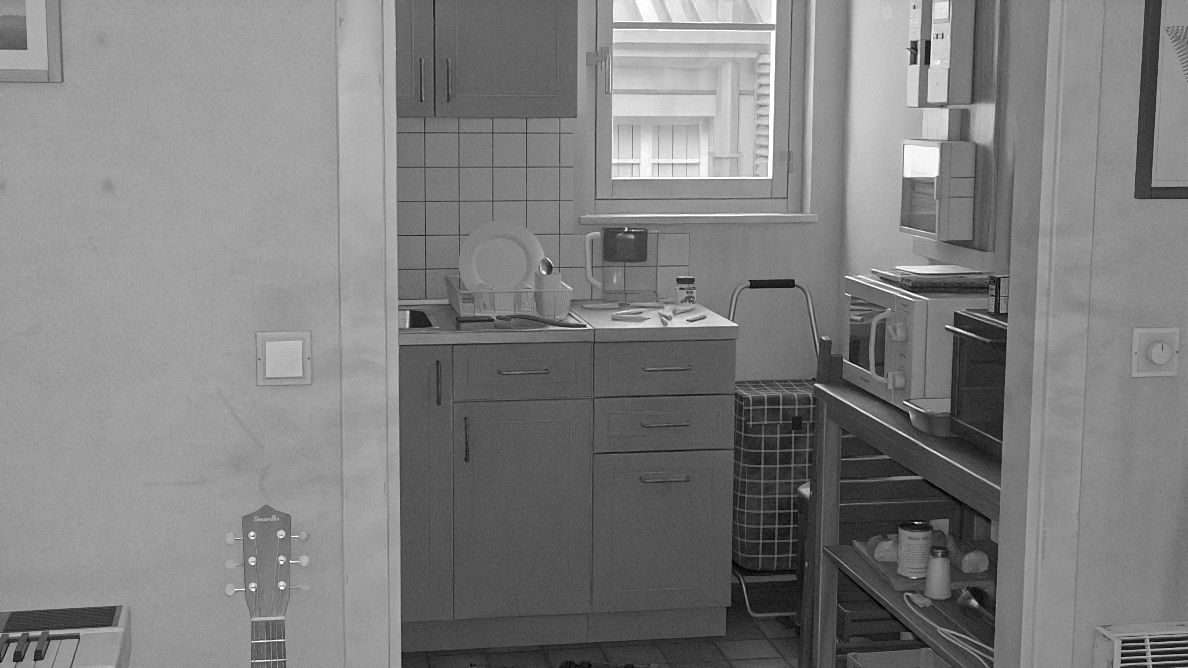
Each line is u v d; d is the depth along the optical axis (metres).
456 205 5.079
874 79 4.985
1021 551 2.840
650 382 4.668
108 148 2.481
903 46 4.751
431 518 4.614
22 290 2.488
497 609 4.683
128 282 2.513
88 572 2.563
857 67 5.129
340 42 2.502
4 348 2.495
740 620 5.021
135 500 2.560
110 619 2.412
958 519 4.248
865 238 5.087
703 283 5.256
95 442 2.537
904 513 4.207
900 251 4.802
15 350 2.498
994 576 3.827
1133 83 2.747
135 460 2.551
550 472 4.655
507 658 4.676
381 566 2.625
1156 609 2.888
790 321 5.323
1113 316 2.798
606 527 4.705
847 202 5.241
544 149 5.101
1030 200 2.780
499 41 4.713
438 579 4.642
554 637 4.787
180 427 2.556
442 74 4.698
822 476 4.048
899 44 4.781
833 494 4.057
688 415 4.701
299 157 2.531
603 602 4.734
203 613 2.602
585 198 5.244
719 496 4.750
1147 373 2.815
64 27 2.447
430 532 4.618
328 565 2.626
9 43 2.417
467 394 4.583
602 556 4.715
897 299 3.681
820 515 4.069
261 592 2.530
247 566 2.538
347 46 2.505
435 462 4.594
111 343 2.521
